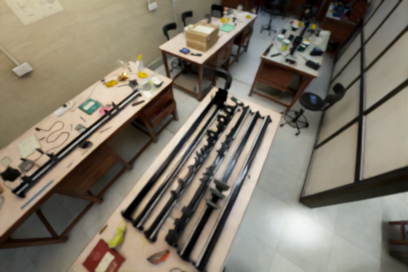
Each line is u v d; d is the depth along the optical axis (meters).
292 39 2.633
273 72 2.471
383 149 1.165
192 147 1.398
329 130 2.260
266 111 1.715
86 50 2.198
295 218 1.881
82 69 2.280
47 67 1.901
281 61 2.264
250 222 1.867
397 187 0.983
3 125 1.779
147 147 2.452
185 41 2.597
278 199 2.009
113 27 2.357
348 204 1.953
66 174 1.325
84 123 1.637
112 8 2.204
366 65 2.110
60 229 1.817
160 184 1.279
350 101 2.076
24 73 1.704
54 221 1.863
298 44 2.239
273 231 1.809
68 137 1.539
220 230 1.042
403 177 0.908
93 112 1.718
